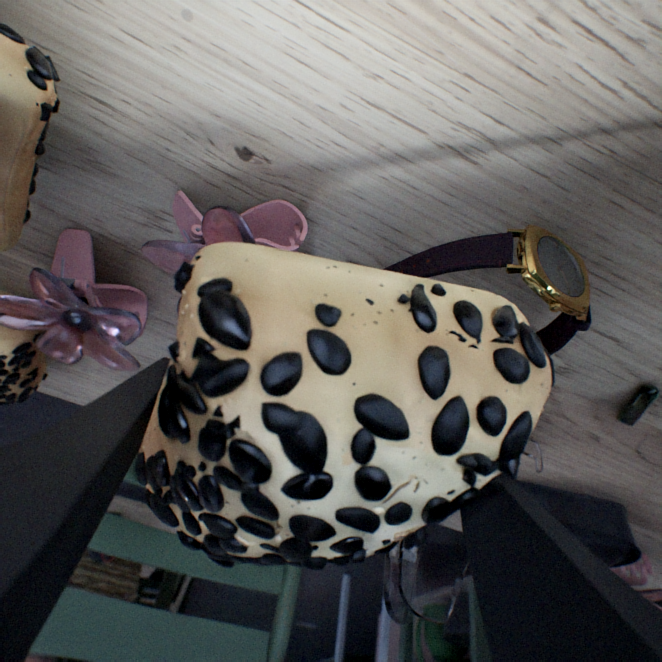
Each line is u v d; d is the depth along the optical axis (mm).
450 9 179
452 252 236
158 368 116
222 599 4058
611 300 264
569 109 198
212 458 102
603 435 353
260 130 221
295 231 249
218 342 95
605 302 266
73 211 270
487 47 186
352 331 104
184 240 274
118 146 237
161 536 832
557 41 182
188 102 216
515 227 239
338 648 2888
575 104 196
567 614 106
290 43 194
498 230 242
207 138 227
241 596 3909
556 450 376
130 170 246
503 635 119
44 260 301
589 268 251
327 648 4896
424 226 246
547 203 228
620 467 380
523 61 187
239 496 109
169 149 234
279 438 97
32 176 225
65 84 219
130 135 232
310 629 4409
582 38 180
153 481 133
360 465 104
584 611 103
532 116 201
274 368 95
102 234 279
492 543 127
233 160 234
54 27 203
